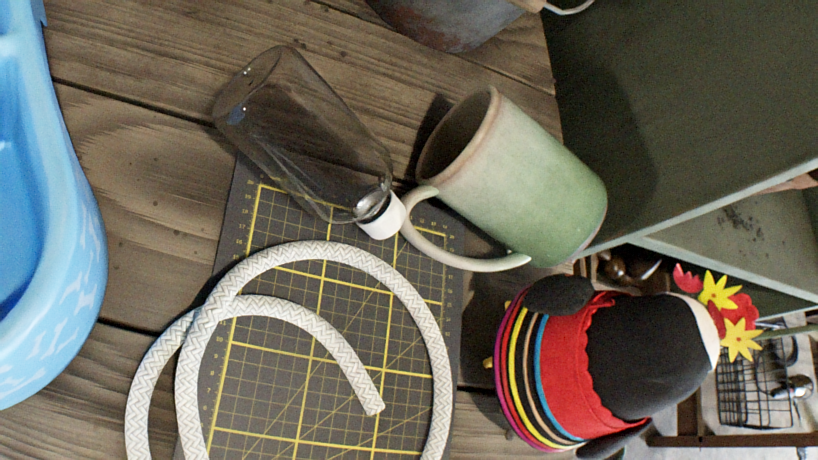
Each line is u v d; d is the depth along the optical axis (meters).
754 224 0.441
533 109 0.430
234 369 0.277
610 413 0.210
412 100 0.395
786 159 0.241
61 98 0.326
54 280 0.203
